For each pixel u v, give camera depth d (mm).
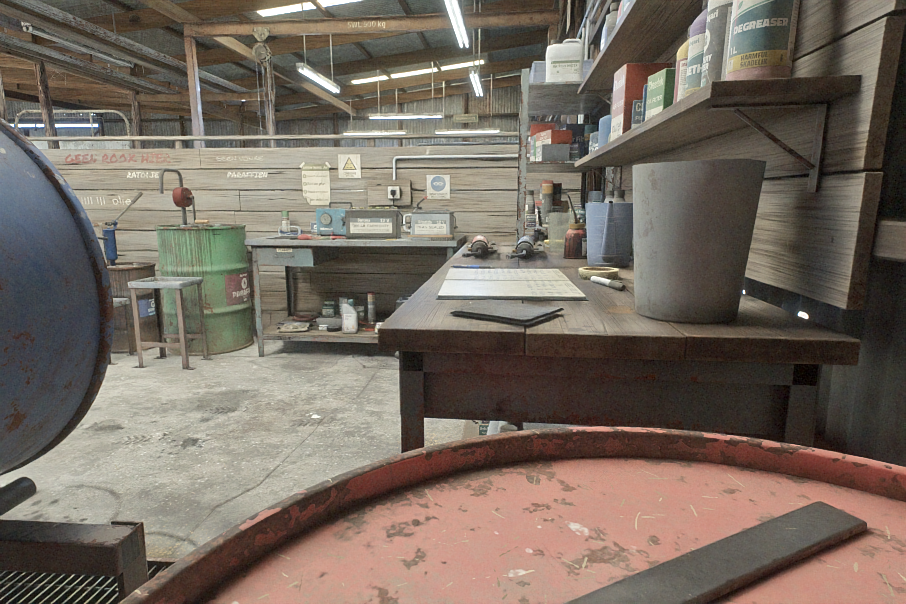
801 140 916
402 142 14345
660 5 1334
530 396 921
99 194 4344
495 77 13786
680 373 857
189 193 3721
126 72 9197
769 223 1021
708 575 290
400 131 13169
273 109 9296
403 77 12297
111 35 6104
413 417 923
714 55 964
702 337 814
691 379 857
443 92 12936
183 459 2305
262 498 1999
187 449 2396
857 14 785
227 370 3493
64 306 718
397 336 868
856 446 1048
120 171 4290
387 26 6375
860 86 769
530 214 2806
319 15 8271
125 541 725
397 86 12347
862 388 1029
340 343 4134
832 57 838
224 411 2819
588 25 3693
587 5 5109
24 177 721
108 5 7161
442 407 943
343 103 13113
